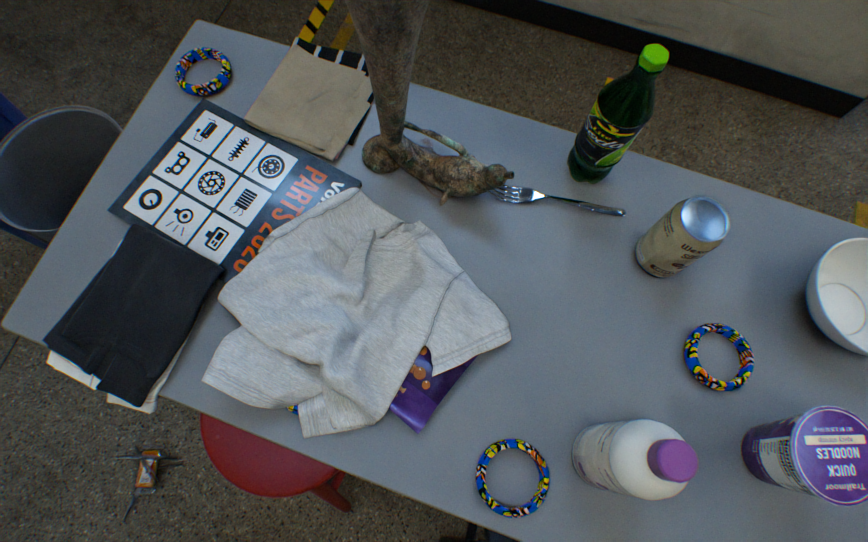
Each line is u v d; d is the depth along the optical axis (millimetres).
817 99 1589
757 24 1447
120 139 727
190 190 685
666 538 561
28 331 635
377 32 447
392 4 406
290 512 1241
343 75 752
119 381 606
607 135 583
